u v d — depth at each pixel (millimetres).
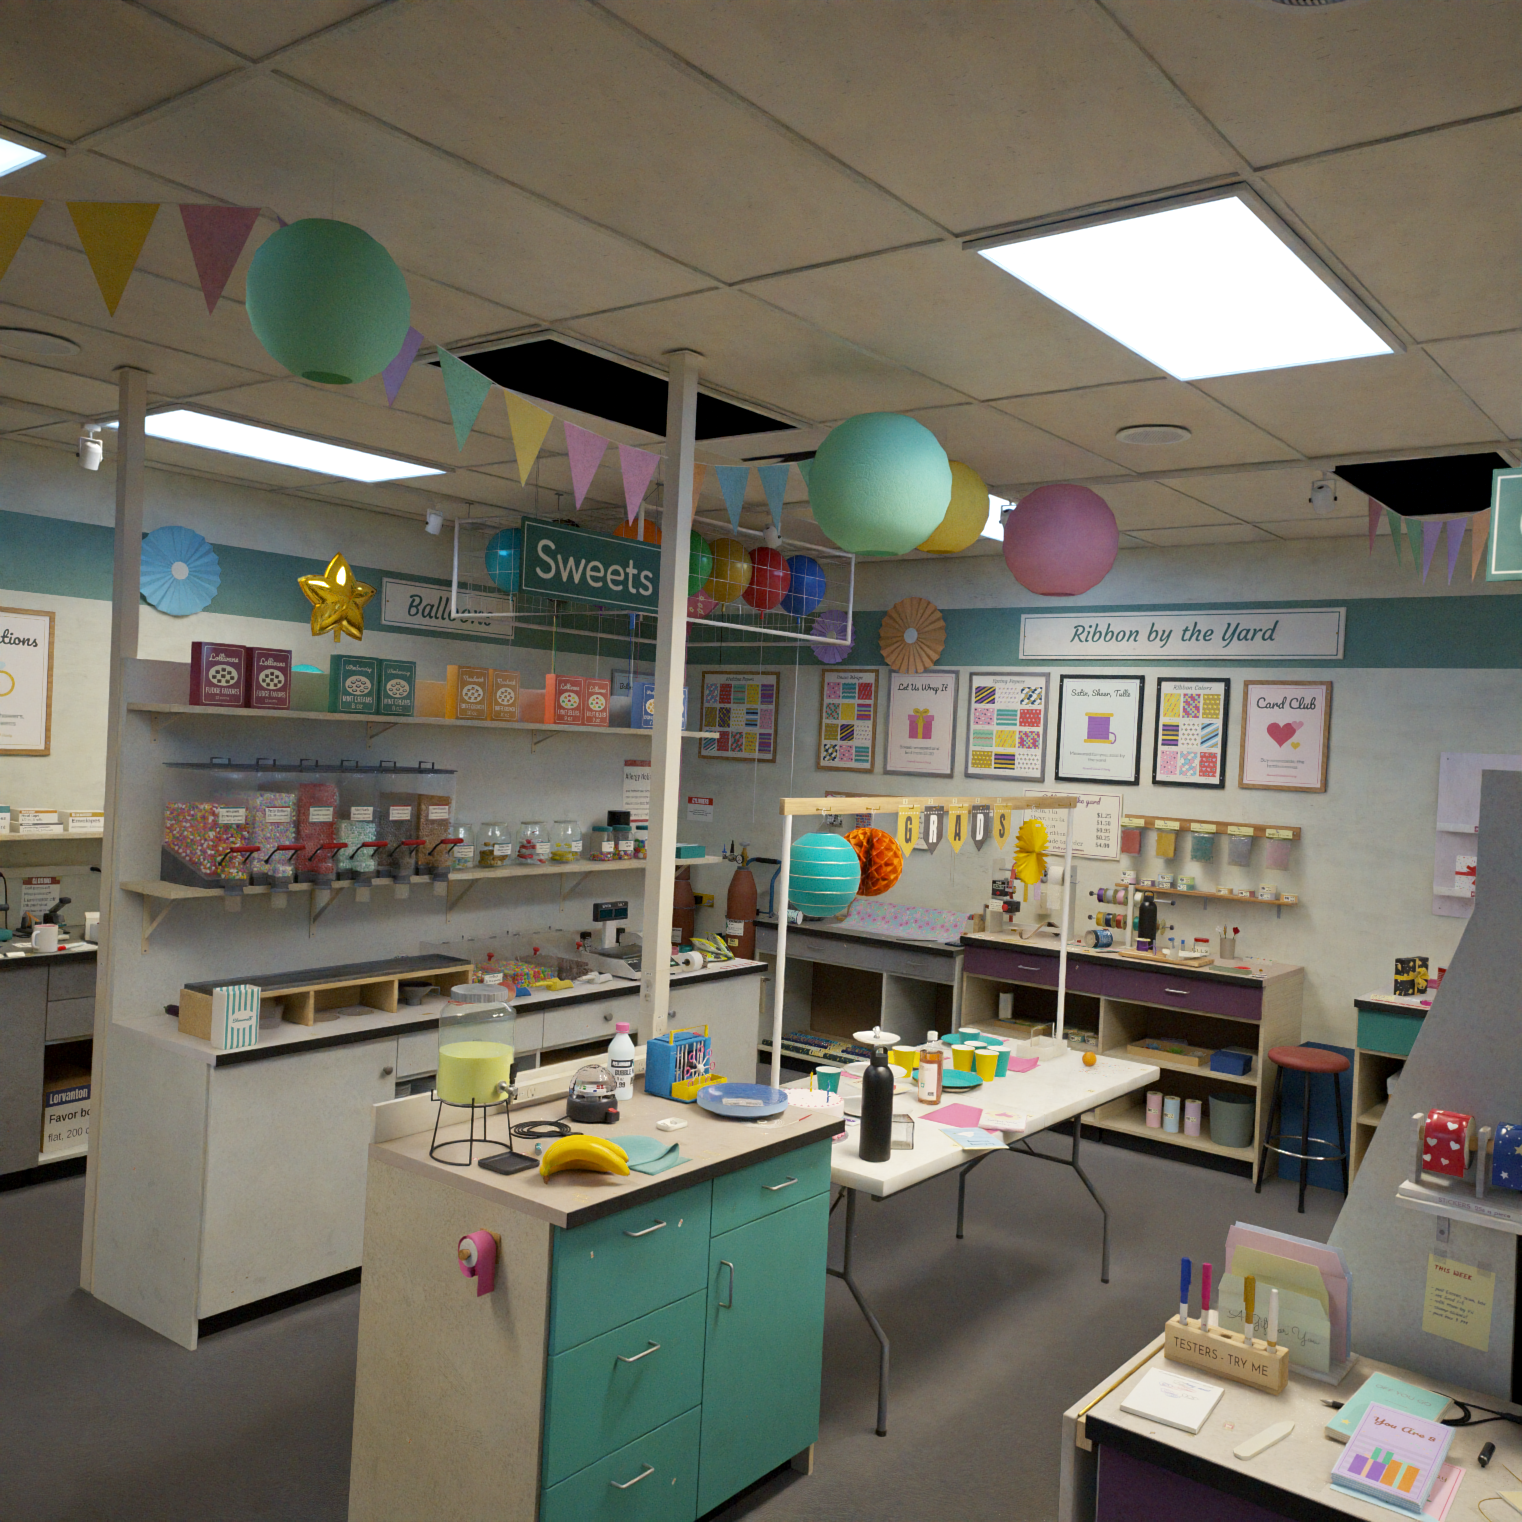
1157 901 6706
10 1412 3637
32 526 5732
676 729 3842
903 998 7391
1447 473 4870
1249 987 6061
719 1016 5811
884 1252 5003
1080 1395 3984
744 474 4126
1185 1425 1909
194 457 5817
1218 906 6720
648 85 2283
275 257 2539
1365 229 2754
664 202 2772
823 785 8175
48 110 2519
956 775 7622
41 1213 5037
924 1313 4490
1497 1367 2095
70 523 5851
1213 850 6739
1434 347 3496
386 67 2273
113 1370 3877
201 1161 3999
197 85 2381
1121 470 5135
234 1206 4067
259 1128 4117
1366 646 6326
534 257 3129
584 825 5906
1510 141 2357
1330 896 6404
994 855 7470
